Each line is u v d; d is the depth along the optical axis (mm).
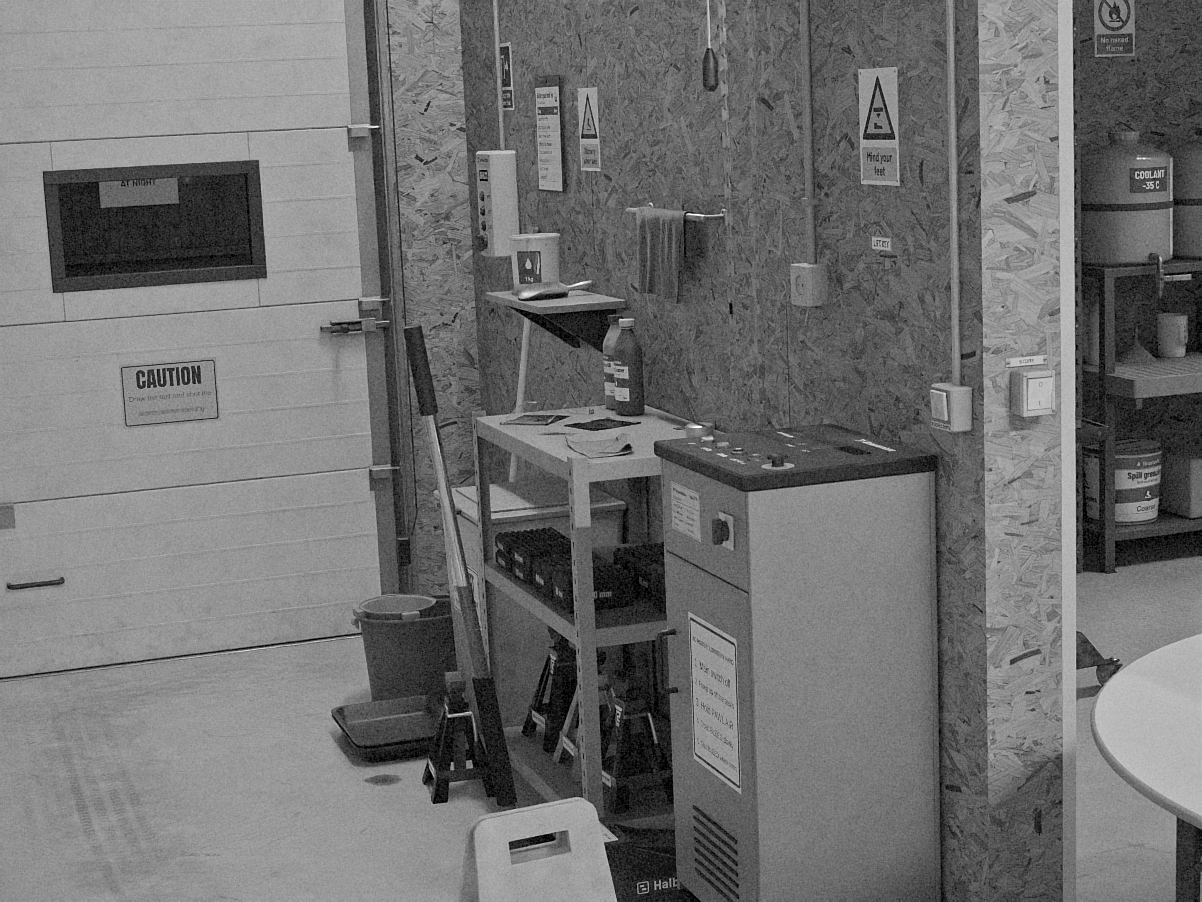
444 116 6583
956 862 3858
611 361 5134
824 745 3771
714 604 3846
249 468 6485
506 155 6087
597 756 4511
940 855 3890
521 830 3136
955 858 3860
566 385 5863
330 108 6407
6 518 6255
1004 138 3532
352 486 6605
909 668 3807
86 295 6242
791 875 3788
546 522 5342
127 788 5242
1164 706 3069
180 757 5481
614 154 5289
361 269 6511
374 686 5864
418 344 4021
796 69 4193
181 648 6496
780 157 4311
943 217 3667
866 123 3913
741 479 3635
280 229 6409
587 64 5422
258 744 5566
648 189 5078
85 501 6330
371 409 6587
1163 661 3308
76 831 4935
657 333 5116
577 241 5643
